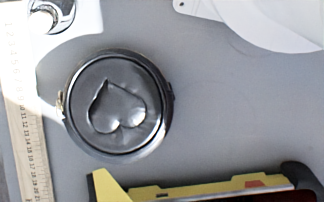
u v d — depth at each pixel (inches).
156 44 12.97
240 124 13.25
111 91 11.90
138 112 11.61
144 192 13.43
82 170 14.35
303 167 12.49
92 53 12.78
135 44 13.06
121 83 11.97
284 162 12.89
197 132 13.50
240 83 12.94
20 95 13.75
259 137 13.28
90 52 13.30
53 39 13.35
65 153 14.28
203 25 12.65
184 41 12.84
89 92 12.17
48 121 14.07
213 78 13.00
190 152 13.70
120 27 12.99
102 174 3.62
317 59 12.47
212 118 13.32
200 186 13.08
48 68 13.61
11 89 13.74
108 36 13.10
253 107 13.07
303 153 13.22
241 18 9.52
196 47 12.84
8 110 13.94
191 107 13.32
